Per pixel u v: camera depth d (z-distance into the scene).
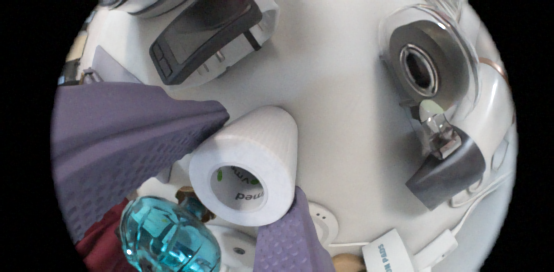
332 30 0.095
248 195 0.073
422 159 0.123
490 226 0.080
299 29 0.097
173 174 0.159
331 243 0.175
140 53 0.109
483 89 0.050
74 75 0.756
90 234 0.082
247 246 0.170
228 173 0.077
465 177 0.066
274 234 0.058
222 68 0.107
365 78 0.105
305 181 0.143
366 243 0.168
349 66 0.104
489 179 0.116
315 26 0.095
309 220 0.058
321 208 0.145
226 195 0.067
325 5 0.088
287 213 0.063
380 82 0.105
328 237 0.158
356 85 0.108
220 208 0.064
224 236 0.169
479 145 0.057
